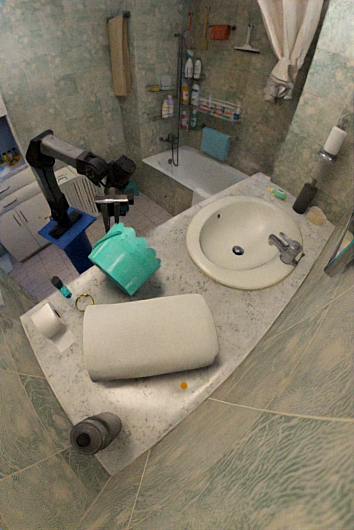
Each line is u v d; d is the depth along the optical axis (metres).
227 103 1.453
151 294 0.630
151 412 0.443
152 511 0.124
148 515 0.120
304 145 0.760
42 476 0.192
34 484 0.166
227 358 0.525
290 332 0.345
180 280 0.660
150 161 1.908
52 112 1.247
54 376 0.474
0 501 0.104
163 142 1.851
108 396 0.459
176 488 0.148
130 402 0.454
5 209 1.256
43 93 1.078
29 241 1.613
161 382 0.487
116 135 1.838
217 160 1.977
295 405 0.141
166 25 0.946
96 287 0.636
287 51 0.493
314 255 0.745
